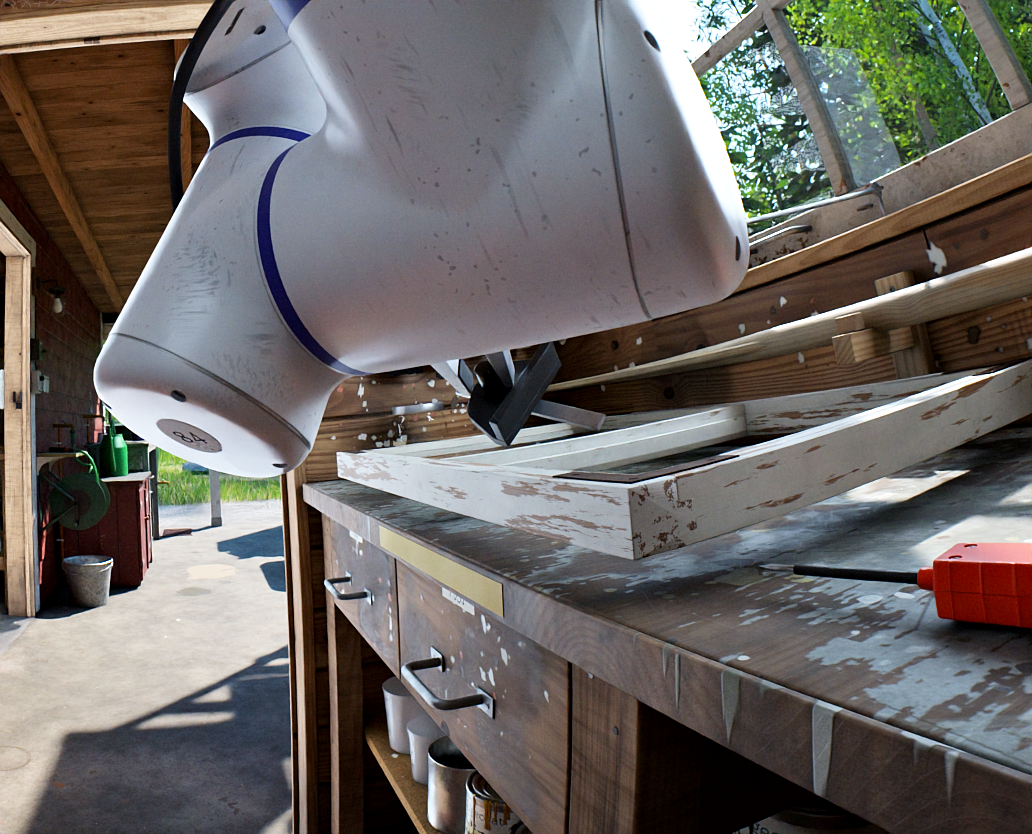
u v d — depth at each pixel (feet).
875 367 1.454
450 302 0.552
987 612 0.322
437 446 2.926
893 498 0.829
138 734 5.266
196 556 14.220
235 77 0.977
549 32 0.441
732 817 0.777
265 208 0.734
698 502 0.828
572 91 0.423
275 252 0.706
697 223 0.371
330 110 0.641
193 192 0.965
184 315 0.772
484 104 0.470
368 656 3.315
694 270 0.389
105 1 5.013
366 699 3.221
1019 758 0.172
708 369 2.372
